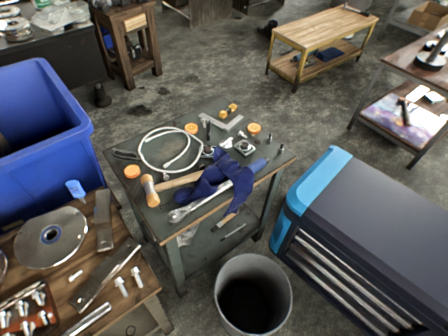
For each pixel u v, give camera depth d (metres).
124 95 2.326
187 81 2.476
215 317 1.267
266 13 3.480
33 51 1.671
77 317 0.686
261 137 1.052
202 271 1.273
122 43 2.068
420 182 1.796
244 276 1.284
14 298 0.696
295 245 1.290
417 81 1.586
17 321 0.676
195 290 1.341
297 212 1.104
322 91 2.423
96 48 1.899
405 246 0.986
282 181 1.778
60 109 1.315
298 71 2.239
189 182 0.909
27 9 1.907
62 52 1.777
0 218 0.961
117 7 1.967
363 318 1.180
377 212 1.073
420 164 1.897
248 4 3.324
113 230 0.839
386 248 0.979
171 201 0.850
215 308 1.292
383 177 1.186
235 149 1.002
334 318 1.275
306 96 2.370
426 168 1.874
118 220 0.861
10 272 0.753
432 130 1.881
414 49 1.762
